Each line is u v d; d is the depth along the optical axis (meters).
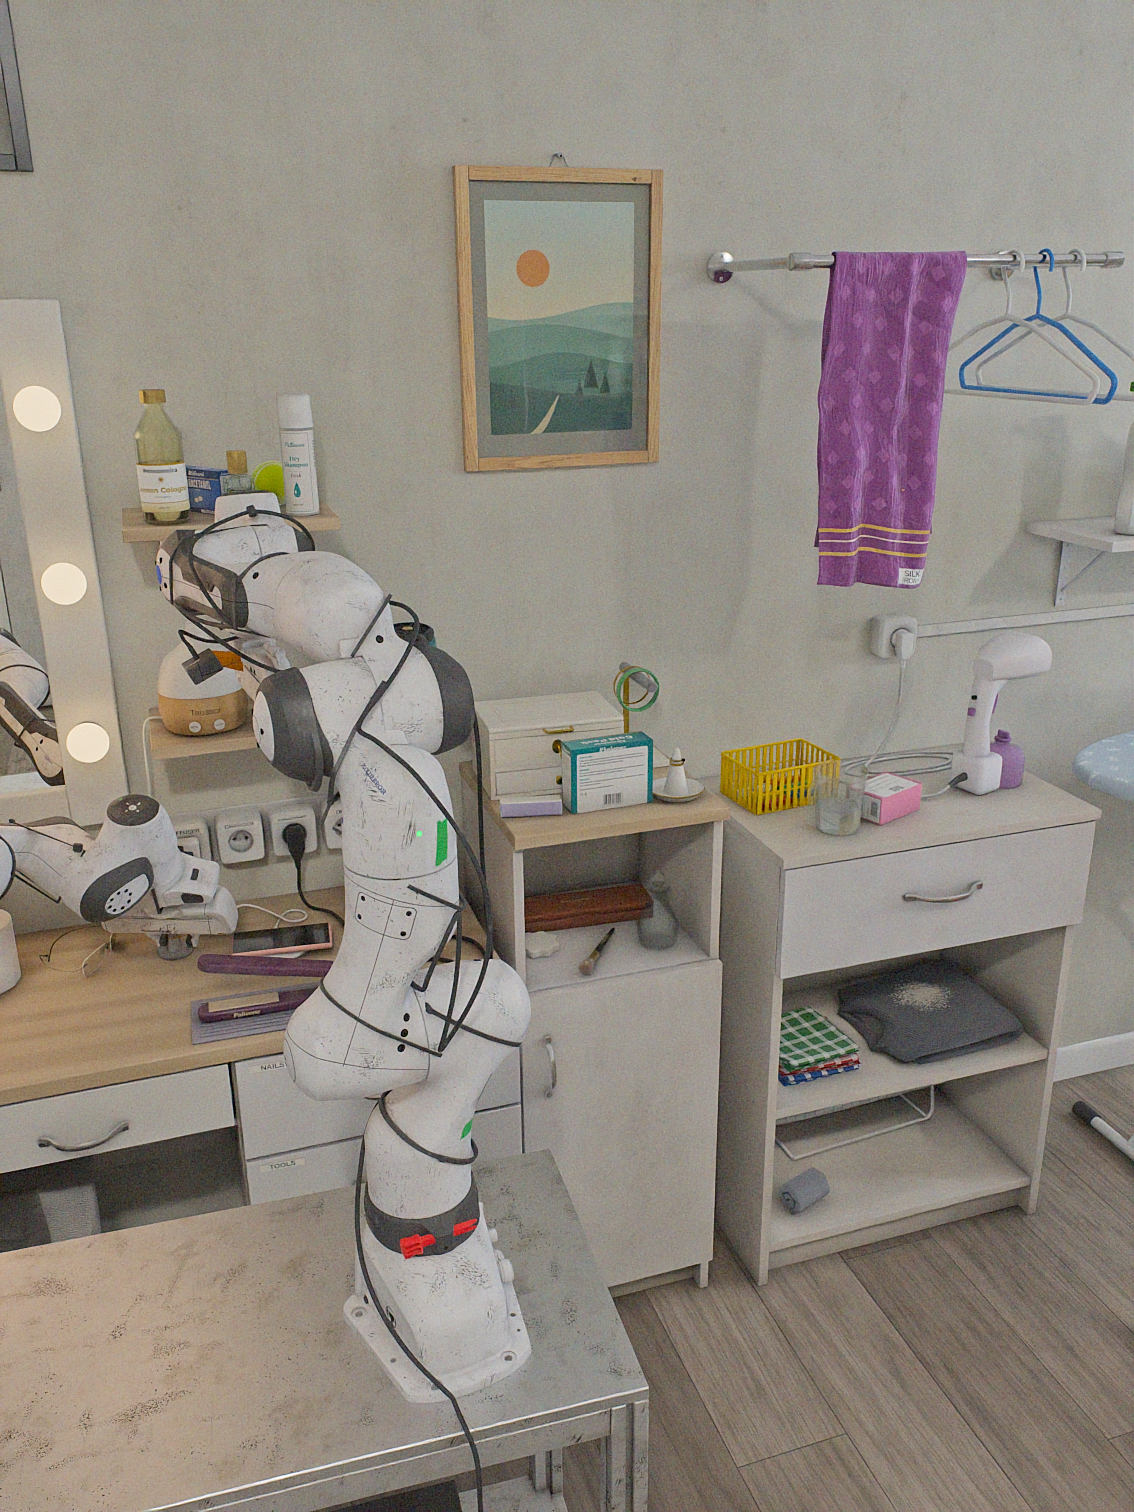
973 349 2.244
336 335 1.891
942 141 2.101
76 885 1.689
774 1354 2.159
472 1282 1.287
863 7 1.989
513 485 2.052
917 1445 1.989
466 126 1.857
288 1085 1.759
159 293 1.797
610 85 1.904
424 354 1.941
